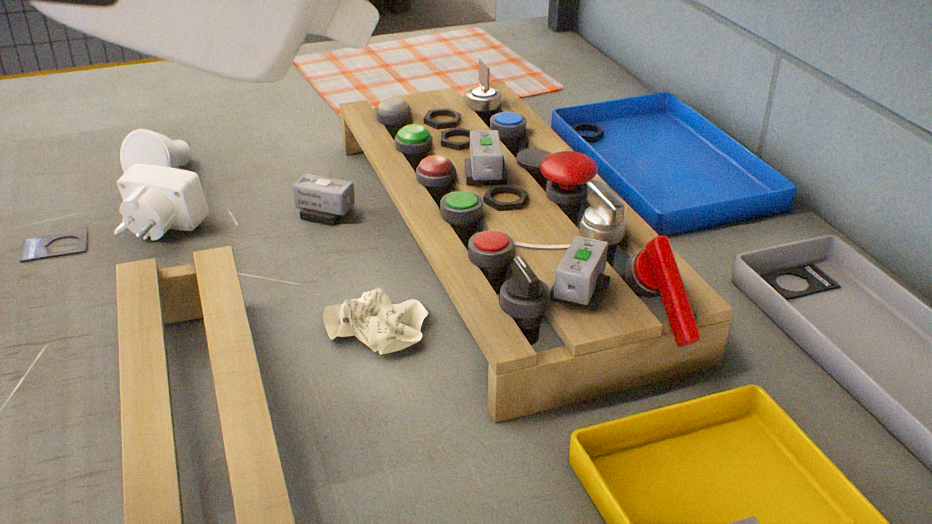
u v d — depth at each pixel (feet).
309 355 1.919
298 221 2.367
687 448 1.688
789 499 1.587
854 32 2.195
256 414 1.545
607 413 1.778
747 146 2.680
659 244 1.786
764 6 2.491
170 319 1.995
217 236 2.305
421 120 2.530
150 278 1.885
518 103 2.628
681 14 2.877
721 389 1.837
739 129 2.701
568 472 1.650
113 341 1.955
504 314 1.795
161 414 1.545
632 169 2.592
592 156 2.562
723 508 1.570
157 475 1.429
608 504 1.520
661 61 3.039
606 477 1.628
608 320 1.780
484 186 2.221
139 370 1.641
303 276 2.160
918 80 2.040
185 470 1.650
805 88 2.396
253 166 2.617
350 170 2.600
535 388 1.742
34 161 2.636
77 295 2.093
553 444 1.708
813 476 1.620
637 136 2.768
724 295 2.105
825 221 2.419
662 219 2.280
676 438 1.709
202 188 2.509
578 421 1.759
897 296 2.023
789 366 1.897
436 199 2.249
